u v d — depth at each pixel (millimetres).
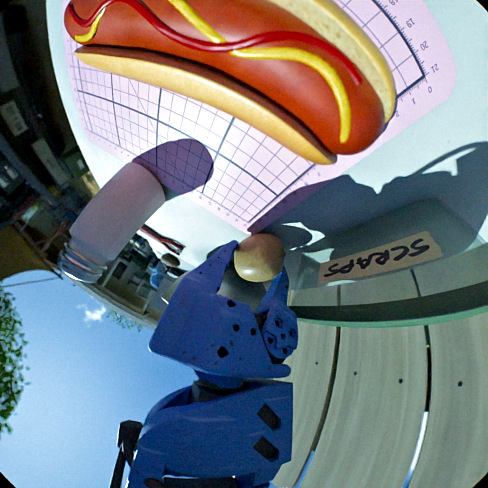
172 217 147
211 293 56
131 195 72
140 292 4818
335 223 82
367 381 79
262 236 104
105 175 105
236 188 84
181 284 51
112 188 61
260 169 67
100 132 53
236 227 123
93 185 1460
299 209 85
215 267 76
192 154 68
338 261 74
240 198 91
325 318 57
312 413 96
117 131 54
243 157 63
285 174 65
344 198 64
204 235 161
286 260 153
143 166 83
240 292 148
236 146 59
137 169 73
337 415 71
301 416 103
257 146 56
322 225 89
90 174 1184
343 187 59
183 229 166
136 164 73
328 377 127
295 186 69
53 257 1960
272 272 92
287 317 57
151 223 185
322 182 60
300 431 80
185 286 52
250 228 118
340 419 63
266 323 52
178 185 95
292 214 91
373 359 94
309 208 81
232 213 107
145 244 3090
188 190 97
